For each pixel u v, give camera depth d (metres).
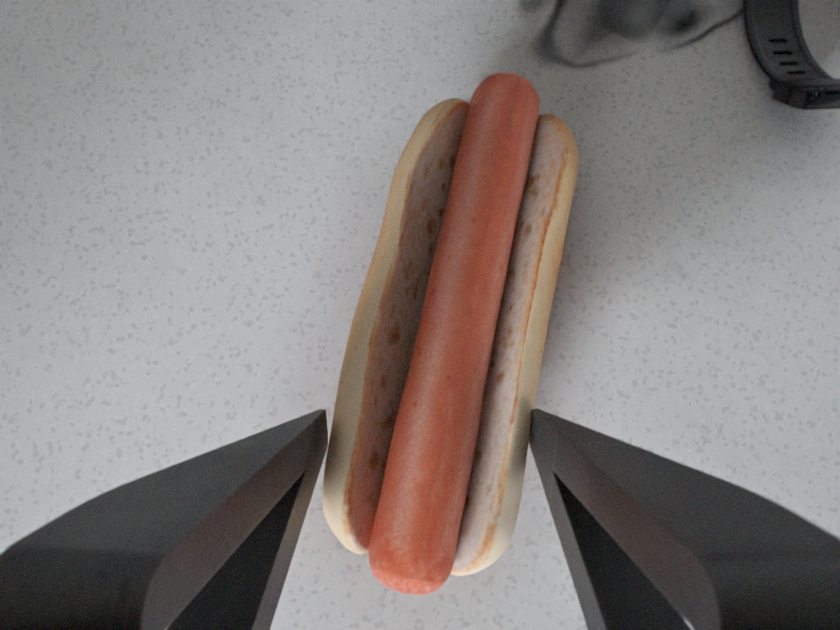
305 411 0.165
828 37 0.212
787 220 0.190
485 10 0.208
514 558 0.157
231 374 0.167
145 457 0.159
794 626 0.066
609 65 0.204
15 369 0.164
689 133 0.198
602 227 0.186
